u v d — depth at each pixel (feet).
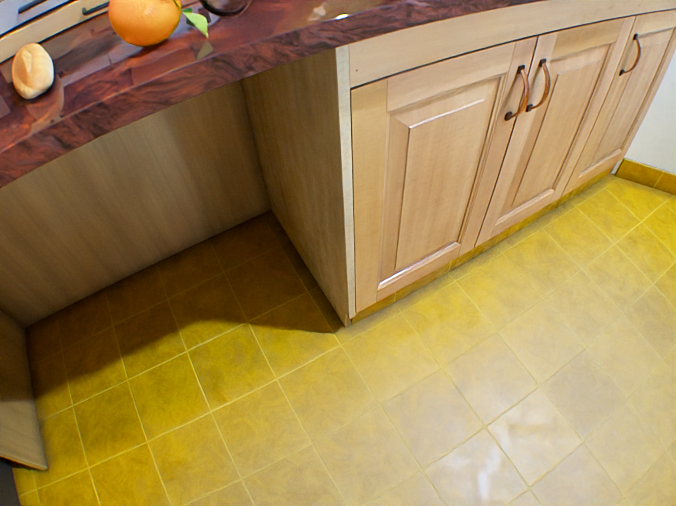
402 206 2.776
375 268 3.193
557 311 3.882
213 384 3.624
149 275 4.355
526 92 2.370
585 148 3.731
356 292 3.317
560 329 3.766
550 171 3.656
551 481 2.946
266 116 3.167
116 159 3.314
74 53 1.401
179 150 3.607
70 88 1.225
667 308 3.782
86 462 3.158
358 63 1.764
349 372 3.657
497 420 3.311
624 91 3.339
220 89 3.390
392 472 3.120
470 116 2.446
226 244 4.557
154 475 3.123
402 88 2.004
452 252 3.739
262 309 4.068
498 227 3.906
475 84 2.279
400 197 2.710
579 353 3.602
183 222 4.235
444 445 3.223
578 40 2.420
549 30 2.207
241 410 3.478
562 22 2.208
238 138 3.860
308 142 2.522
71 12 1.539
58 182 3.133
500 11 1.918
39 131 1.096
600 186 4.860
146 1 1.157
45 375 3.658
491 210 3.546
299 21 1.362
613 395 3.319
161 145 3.469
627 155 4.680
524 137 2.954
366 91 1.906
